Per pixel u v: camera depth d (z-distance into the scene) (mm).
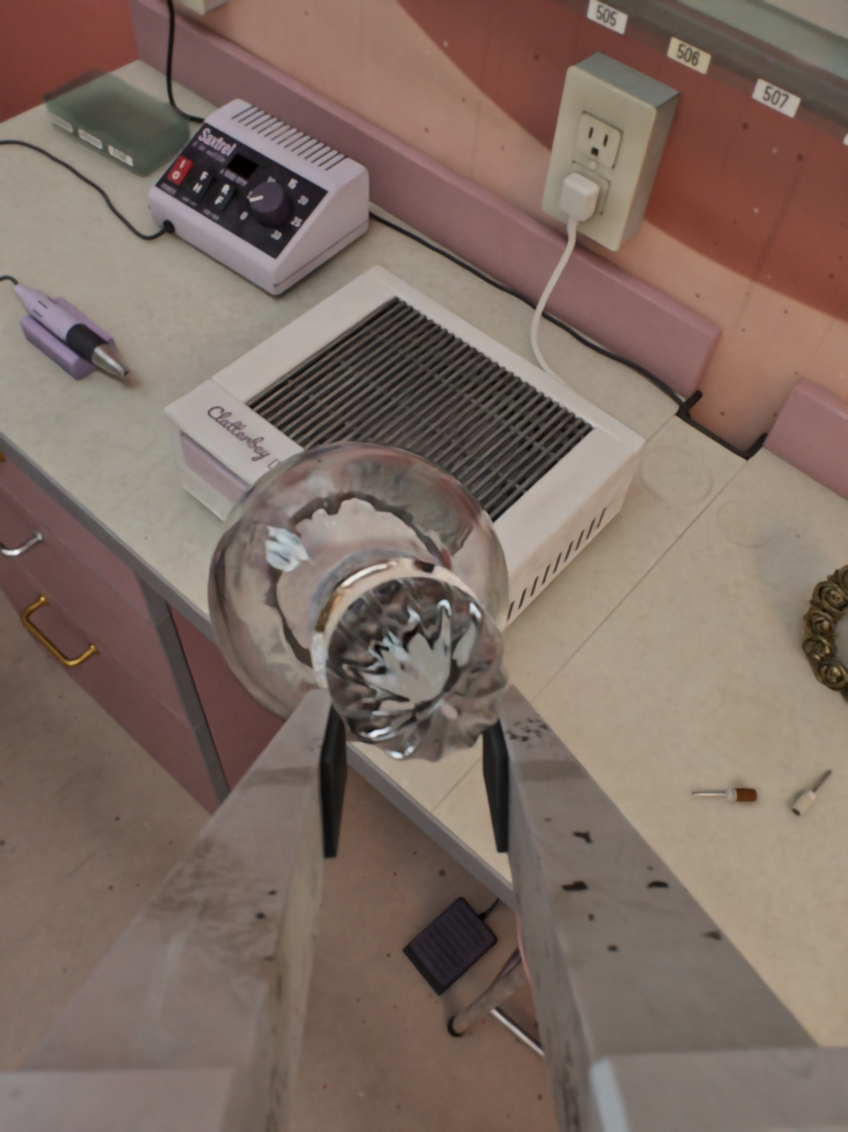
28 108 1298
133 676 1046
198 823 1419
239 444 612
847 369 689
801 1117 75
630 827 131
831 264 646
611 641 651
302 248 796
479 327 813
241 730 1110
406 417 638
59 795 1427
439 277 845
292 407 637
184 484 685
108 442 717
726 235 688
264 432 619
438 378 657
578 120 670
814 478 742
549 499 605
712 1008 94
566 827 131
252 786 146
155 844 1397
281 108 898
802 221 641
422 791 584
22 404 733
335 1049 1264
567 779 146
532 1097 1247
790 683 642
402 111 829
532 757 155
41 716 1495
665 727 618
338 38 825
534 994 130
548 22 677
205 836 130
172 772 1318
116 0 1008
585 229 728
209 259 838
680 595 676
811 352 701
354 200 818
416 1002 1303
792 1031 90
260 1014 94
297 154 809
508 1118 1232
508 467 652
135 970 101
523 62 713
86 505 684
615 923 108
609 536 700
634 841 127
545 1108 1241
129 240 845
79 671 1321
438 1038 1279
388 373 656
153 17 943
